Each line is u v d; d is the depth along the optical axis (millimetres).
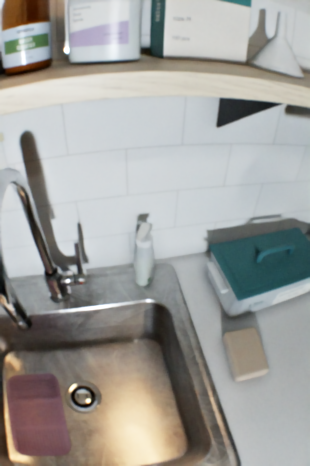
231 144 495
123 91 204
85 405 525
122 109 407
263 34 350
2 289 246
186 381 468
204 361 468
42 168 442
